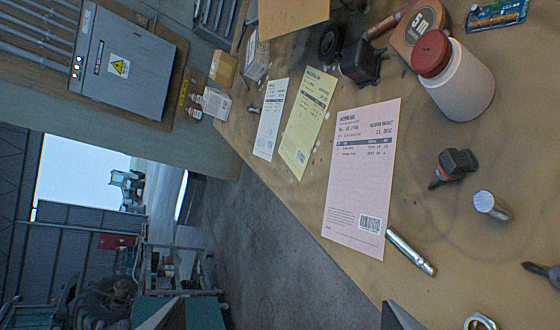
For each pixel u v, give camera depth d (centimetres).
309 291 172.7
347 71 44.1
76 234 1128.0
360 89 47.9
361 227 42.1
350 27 53.8
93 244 1169.6
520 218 25.6
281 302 197.7
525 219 25.2
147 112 238.5
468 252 28.8
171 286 302.3
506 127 27.8
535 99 26.2
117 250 1217.6
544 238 23.9
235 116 109.9
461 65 25.8
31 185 1012.0
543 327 22.9
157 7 236.7
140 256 1015.9
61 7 205.5
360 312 135.7
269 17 56.3
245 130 96.5
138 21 231.3
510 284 25.3
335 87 54.6
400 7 43.3
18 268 1052.9
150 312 223.2
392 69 42.5
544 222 24.1
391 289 35.8
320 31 63.7
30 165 996.6
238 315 255.9
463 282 28.7
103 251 1198.4
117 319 561.0
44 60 202.8
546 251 23.6
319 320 160.1
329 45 59.3
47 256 1092.2
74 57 203.9
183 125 274.8
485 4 31.9
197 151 288.7
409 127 37.8
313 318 164.9
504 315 25.3
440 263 31.1
